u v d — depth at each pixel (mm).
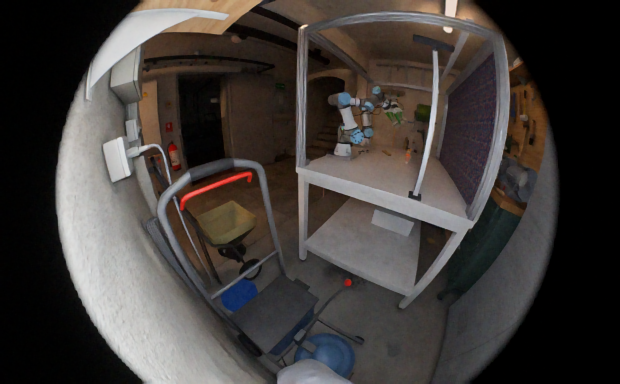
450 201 544
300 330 512
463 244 741
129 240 176
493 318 200
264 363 497
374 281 832
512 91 425
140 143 432
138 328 61
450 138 976
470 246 633
